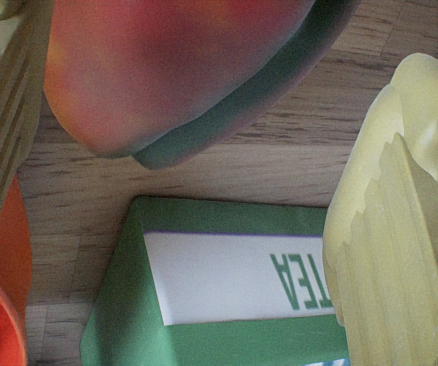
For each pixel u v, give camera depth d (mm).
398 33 246
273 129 258
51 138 219
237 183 272
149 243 240
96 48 123
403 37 249
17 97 75
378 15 236
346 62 247
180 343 216
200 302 235
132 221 249
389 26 242
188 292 235
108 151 143
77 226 254
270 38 121
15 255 179
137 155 163
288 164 276
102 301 276
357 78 255
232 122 151
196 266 244
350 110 267
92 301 291
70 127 141
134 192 253
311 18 132
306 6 119
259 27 117
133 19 115
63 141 222
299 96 250
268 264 263
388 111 85
